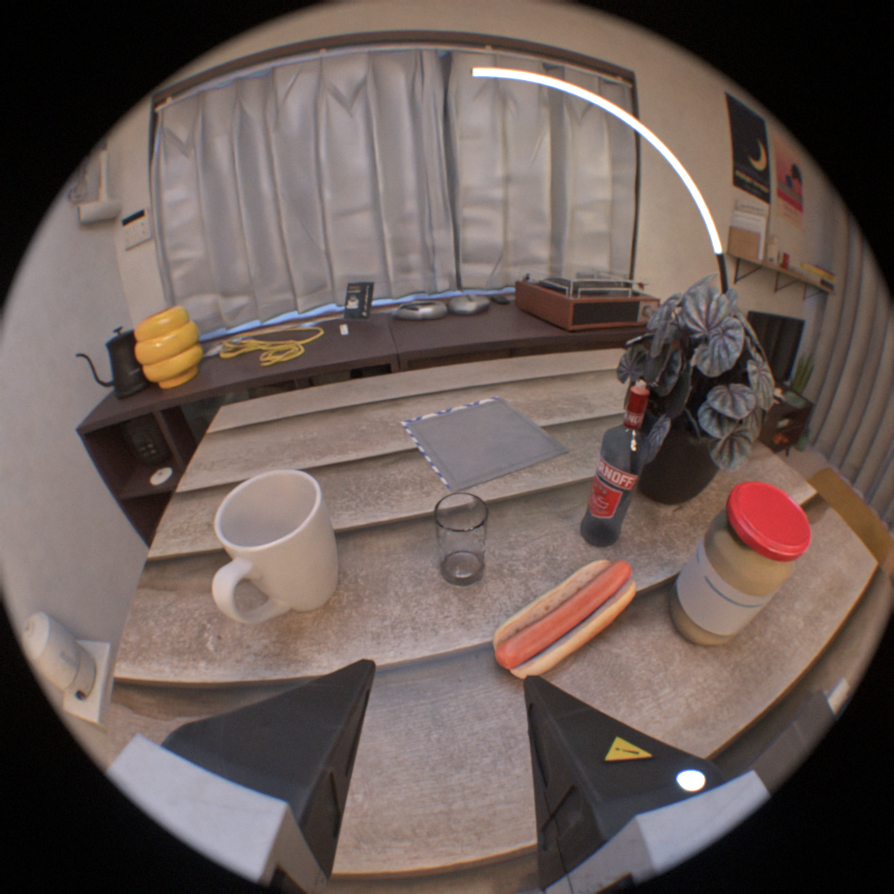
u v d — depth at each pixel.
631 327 0.901
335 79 0.664
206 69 0.467
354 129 0.801
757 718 0.157
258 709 0.052
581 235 1.132
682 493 0.326
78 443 0.633
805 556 0.266
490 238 1.077
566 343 0.906
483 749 0.187
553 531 0.341
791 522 0.163
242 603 0.280
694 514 0.341
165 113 0.525
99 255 0.656
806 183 0.993
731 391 0.236
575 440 0.465
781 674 0.178
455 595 0.290
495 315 0.988
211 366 0.819
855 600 0.197
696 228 1.168
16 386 0.380
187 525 0.359
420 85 0.726
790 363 1.539
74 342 0.606
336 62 0.621
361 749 0.187
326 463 0.448
